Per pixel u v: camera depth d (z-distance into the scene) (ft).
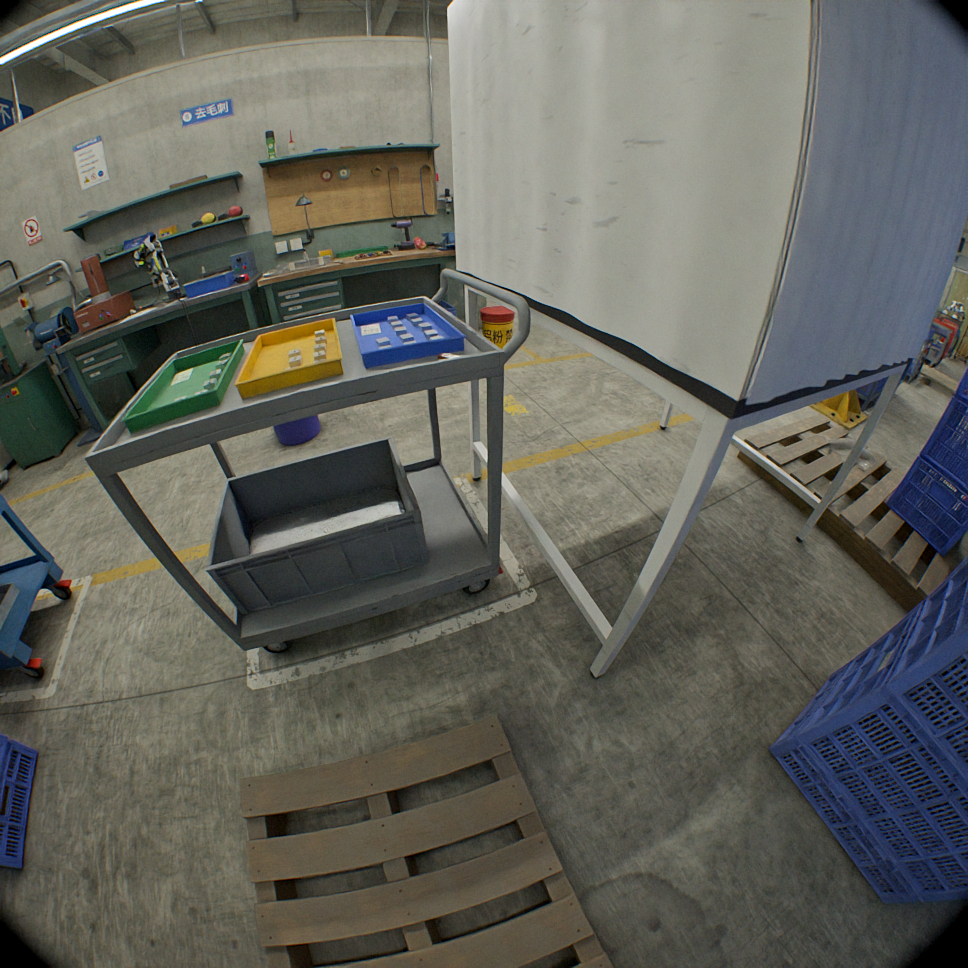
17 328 5.273
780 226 0.831
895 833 1.033
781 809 1.850
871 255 0.991
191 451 6.343
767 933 1.100
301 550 2.900
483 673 3.214
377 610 3.222
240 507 3.680
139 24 6.149
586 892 1.680
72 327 5.697
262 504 3.831
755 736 2.419
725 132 0.823
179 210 6.131
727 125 0.803
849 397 6.889
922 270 1.384
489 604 3.825
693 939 1.239
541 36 1.303
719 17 0.583
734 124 0.783
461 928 1.515
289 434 6.168
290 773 2.093
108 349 5.606
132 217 5.644
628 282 1.571
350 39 5.218
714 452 1.443
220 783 2.195
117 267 6.090
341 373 2.247
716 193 0.970
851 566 3.715
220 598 3.771
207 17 7.586
